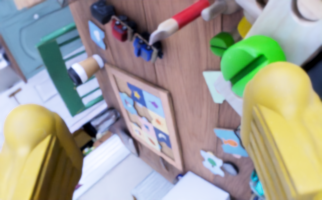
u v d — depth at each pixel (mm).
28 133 66
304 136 52
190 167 767
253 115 68
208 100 499
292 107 58
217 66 423
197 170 742
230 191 664
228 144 526
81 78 729
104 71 816
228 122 492
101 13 529
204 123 561
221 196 674
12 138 65
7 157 67
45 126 69
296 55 119
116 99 889
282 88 59
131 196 2070
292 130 55
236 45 117
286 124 57
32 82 2246
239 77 128
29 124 66
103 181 2215
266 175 61
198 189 717
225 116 488
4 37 1611
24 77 1844
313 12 141
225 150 549
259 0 173
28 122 66
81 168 85
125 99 793
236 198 662
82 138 5441
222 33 322
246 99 69
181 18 320
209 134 572
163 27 305
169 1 412
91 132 5513
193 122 594
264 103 63
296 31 113
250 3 174
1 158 68
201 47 424
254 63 116
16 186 56
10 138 65
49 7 1758
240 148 502
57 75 917
